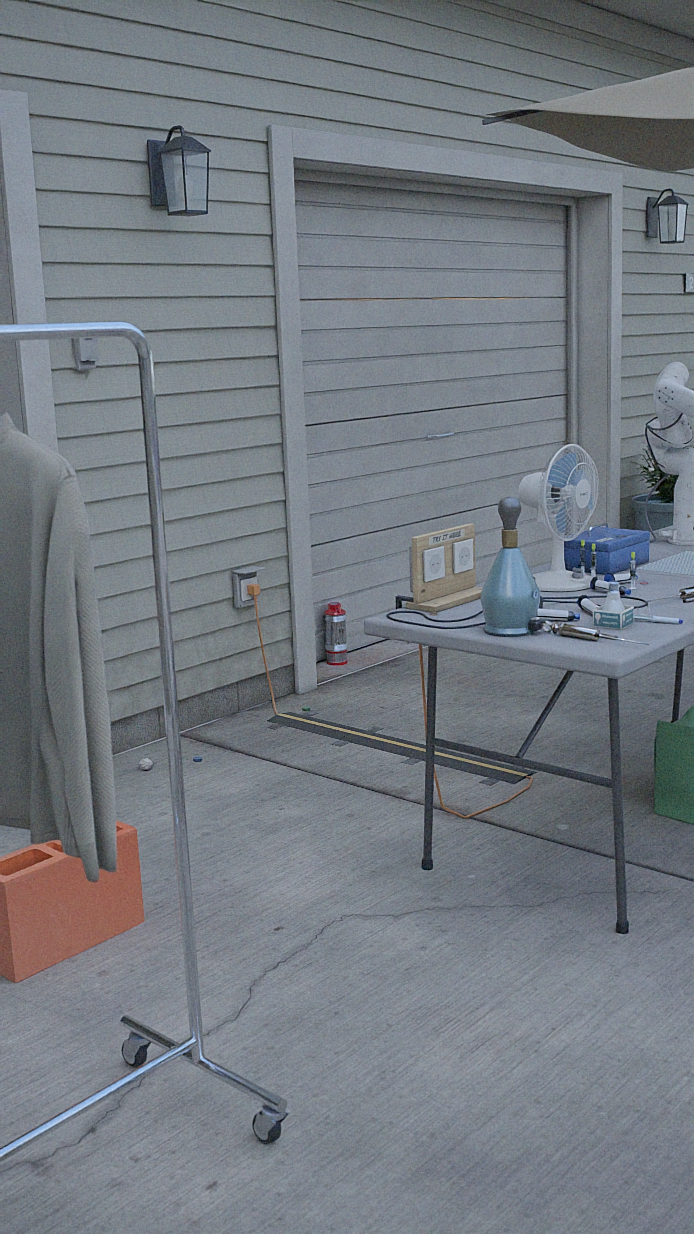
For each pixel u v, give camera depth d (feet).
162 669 7.132
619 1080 7.878
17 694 6.287
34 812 6.237
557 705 15.694
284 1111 7.302
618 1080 7.879
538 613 9.962
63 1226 6.747
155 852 11.689
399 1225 6.667
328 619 17.839
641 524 22.421
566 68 19.775
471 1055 8.223
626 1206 6.736
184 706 15.261
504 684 16.700
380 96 16.469
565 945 9.636
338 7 15.715
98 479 13.791
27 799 6.476
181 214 13.608
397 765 13.771
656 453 13.225
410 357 18.855
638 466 23.174
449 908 10.333
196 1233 6.662
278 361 15.708
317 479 17.586
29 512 5.839
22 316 12.652
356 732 14.842
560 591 11.080
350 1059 8.233
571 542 11.898
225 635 15.591
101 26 13.061
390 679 17.152
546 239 21.223
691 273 23.688
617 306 21.654
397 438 18.828
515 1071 8.024
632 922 9.958
